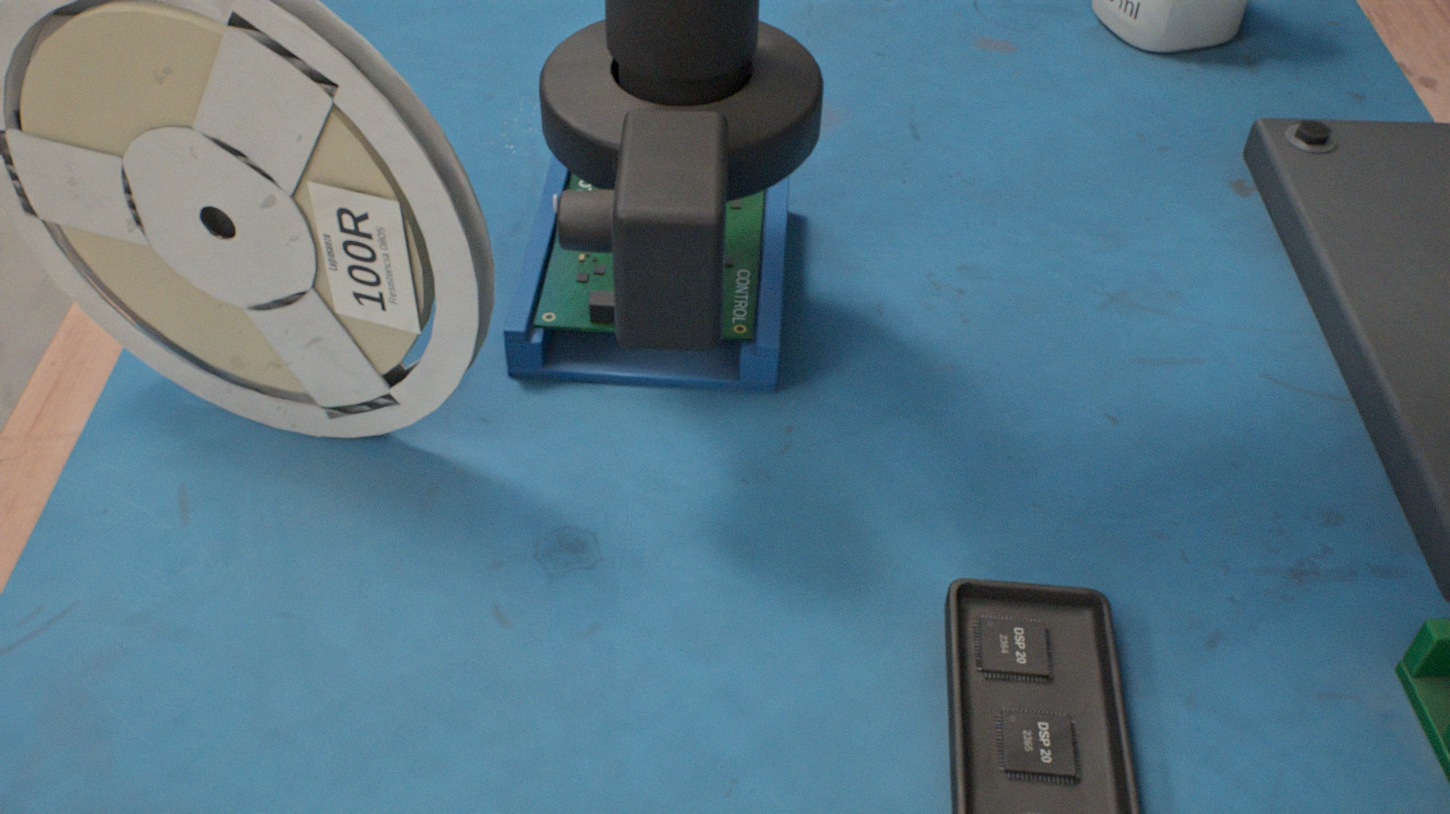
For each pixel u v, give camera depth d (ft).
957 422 1.644
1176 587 1.469
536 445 1.605
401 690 1.360
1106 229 1.926
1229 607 1.451
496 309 1.780
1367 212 1.852
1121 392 1.686
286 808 1.266
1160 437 1.631
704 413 1.648
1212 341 1.758
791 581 1.466
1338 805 1.285
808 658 1.395
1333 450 1.620
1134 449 1.616
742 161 1.434
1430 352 1.649
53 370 1.693
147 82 1.322
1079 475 1.585
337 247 1.376
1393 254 1.786
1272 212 1.941
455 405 1.651
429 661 1.385
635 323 1.337
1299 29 2.343
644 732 1.330
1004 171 2.024
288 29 1.214
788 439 1.619
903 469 1.587
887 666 1.390
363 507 1.532
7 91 1.443
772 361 1.637
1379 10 2.409
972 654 1.390
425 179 1.277
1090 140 2.087
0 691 1.352
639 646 1.403
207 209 1.459
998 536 1.516
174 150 1.365
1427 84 2.232
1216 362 1.729
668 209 1.254
